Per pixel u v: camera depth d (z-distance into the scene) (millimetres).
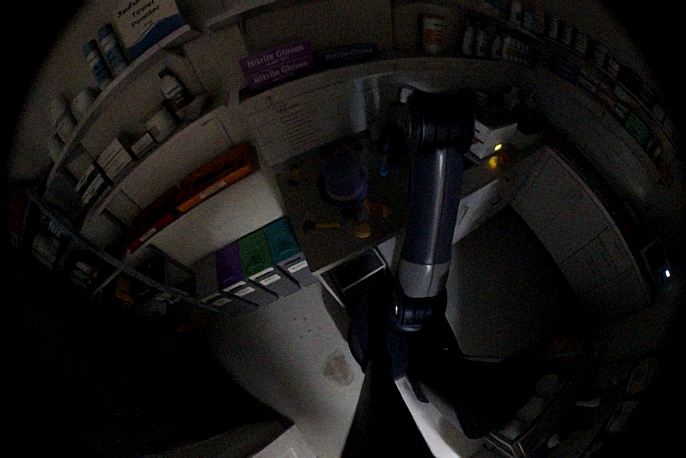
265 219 1252
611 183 619
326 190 894
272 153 920
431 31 540
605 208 580
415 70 837
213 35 383
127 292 772
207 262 1173
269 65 470
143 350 1085
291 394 1132
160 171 657
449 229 295
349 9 493
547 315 1071
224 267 1136
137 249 619
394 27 601
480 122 774
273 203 1184
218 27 322
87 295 487
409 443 52
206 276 1115
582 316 901
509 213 1680
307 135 930
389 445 51
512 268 1387
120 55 162
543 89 941
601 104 397
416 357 485
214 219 1042
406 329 454
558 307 1064
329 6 461
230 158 802
